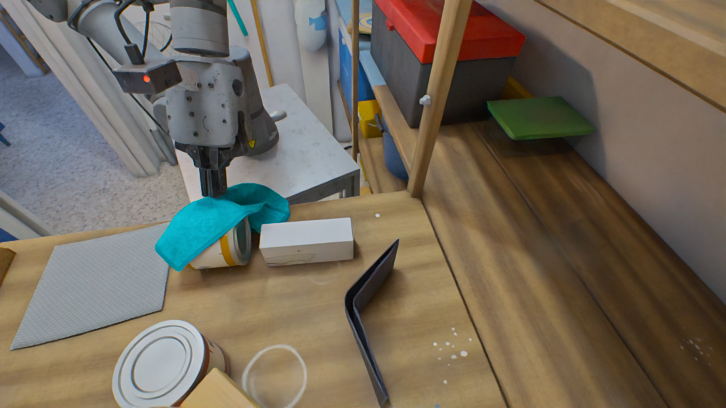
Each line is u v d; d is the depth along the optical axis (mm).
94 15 439
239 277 449
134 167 1758
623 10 168
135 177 1812
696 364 369
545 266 460
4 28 2351
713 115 409
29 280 445
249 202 515
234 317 411
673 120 458
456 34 333
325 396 351
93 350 382
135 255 469
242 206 435
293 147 708
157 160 1844
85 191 1738
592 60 577
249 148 672
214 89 347
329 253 447
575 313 413
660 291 433
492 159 620
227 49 359
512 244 486
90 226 1574
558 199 549
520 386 356
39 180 1798
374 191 1052
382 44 794
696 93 142
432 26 590
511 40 562
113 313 409
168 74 295
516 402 346
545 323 404
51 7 420
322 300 426
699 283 440
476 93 641
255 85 612
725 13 158
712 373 362
